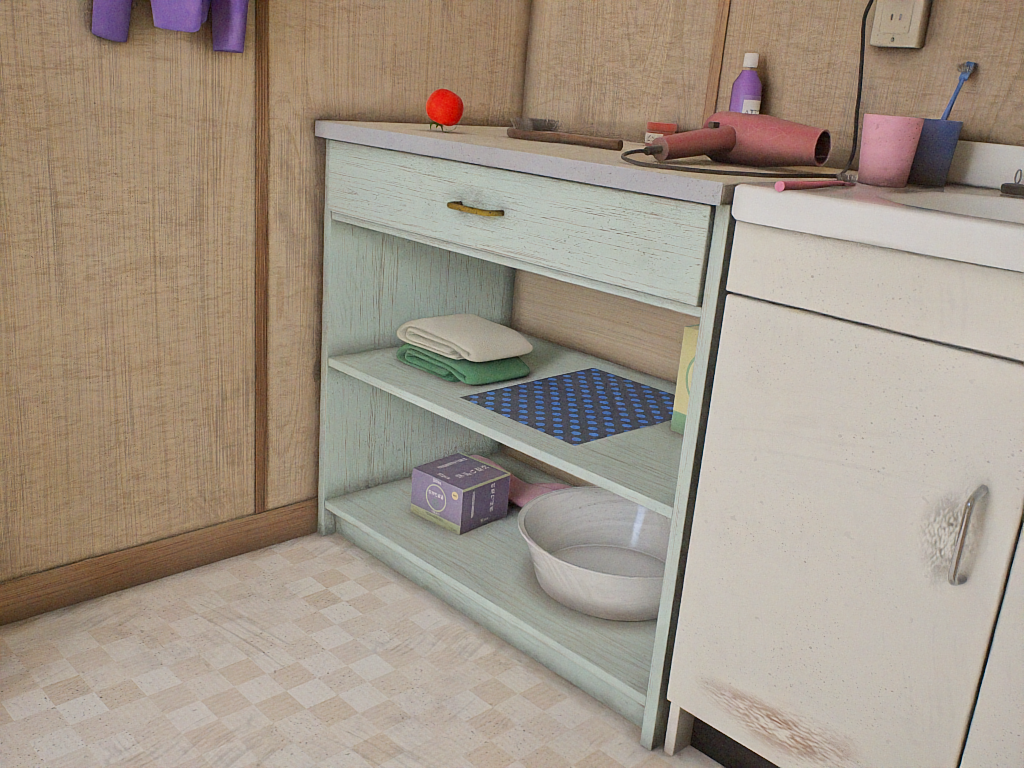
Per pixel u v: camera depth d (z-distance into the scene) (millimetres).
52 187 1397
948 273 961
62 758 1246
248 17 1531
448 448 2065
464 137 1510
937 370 982
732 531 1193
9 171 1352
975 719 1010
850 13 1473
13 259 1387
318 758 1284
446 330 1723
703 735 1351
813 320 1072
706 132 1346
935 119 1279
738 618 1207
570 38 1869
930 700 1043
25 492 1489
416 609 1660
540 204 1330
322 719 1361
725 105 1651
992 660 988
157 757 1262
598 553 1737
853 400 1052
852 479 1068
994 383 945
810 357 1081
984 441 960
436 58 1804
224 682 1424
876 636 1076
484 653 1550
